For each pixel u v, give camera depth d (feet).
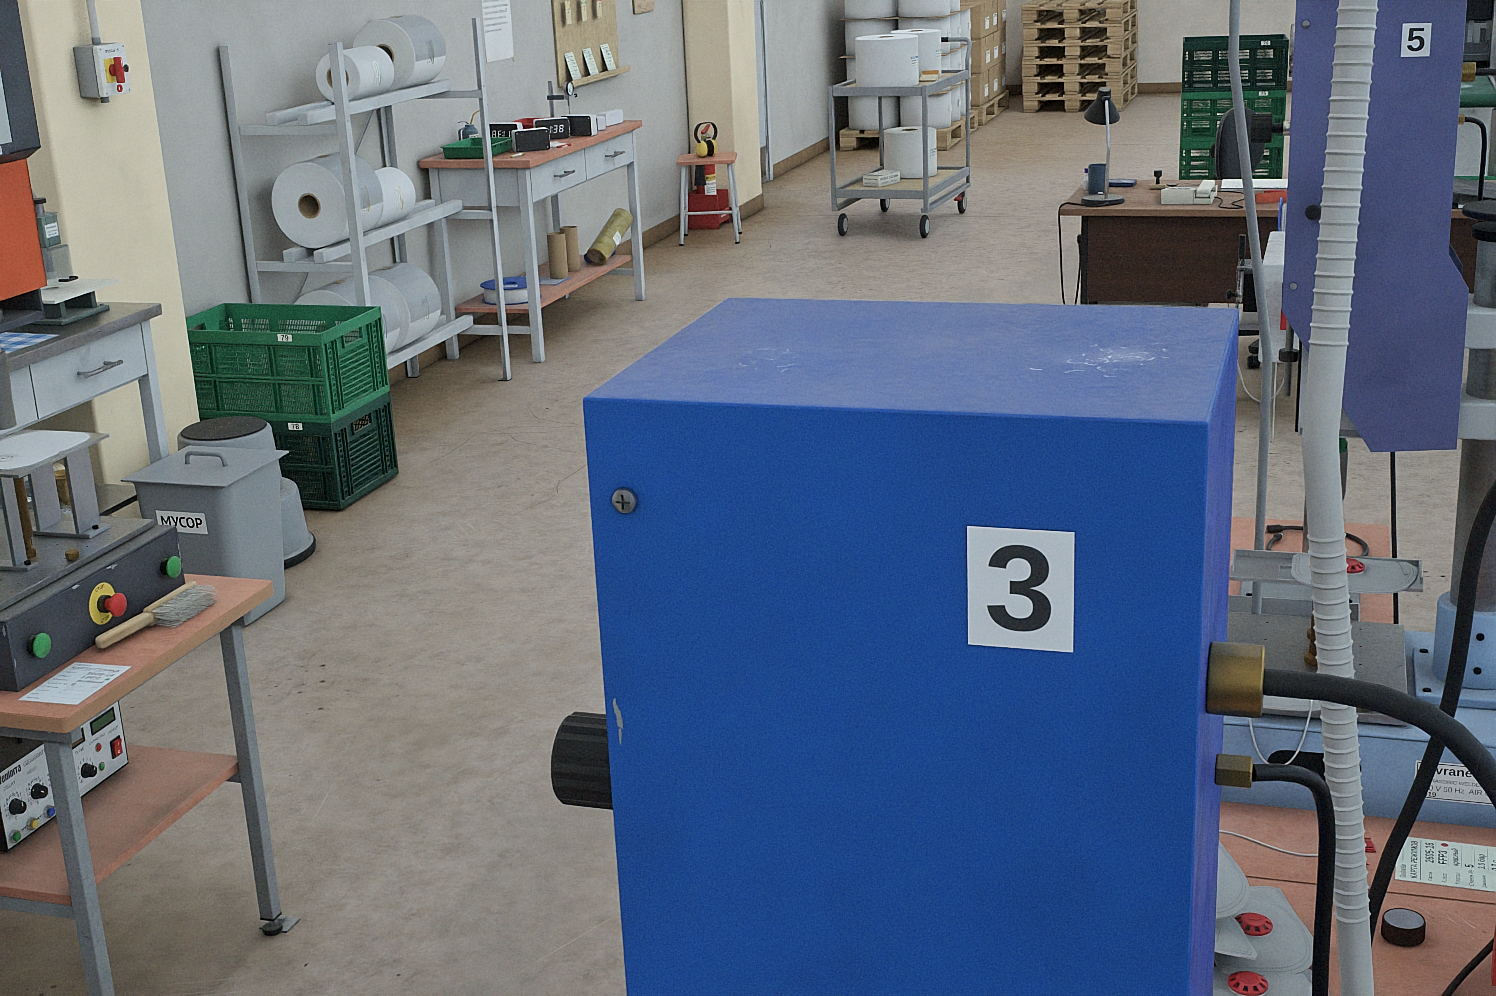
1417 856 7.042
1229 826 7.336
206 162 20.438
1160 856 1.754
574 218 30.340
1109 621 1.696
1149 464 1.639
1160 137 44.238
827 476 1.737
